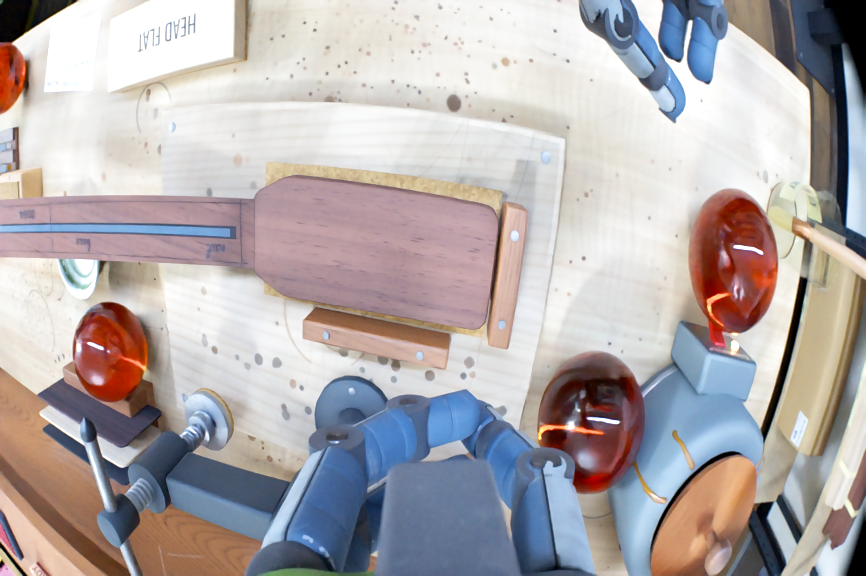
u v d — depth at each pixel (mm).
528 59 248
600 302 276
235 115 308
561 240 275
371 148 285
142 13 302
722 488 170
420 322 305
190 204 307
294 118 295
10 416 497
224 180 326
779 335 209
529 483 107
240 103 304
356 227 286
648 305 262
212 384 386
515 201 263
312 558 75
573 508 89
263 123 303
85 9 343
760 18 550
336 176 296
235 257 316
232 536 413
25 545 358
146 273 401
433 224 269
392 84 284
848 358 416
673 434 208
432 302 283
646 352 271
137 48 313
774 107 164
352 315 318
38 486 400
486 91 265
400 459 130
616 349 280
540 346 301
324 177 298
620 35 111
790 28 467
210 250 315
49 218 317
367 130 282
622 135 238
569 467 106
